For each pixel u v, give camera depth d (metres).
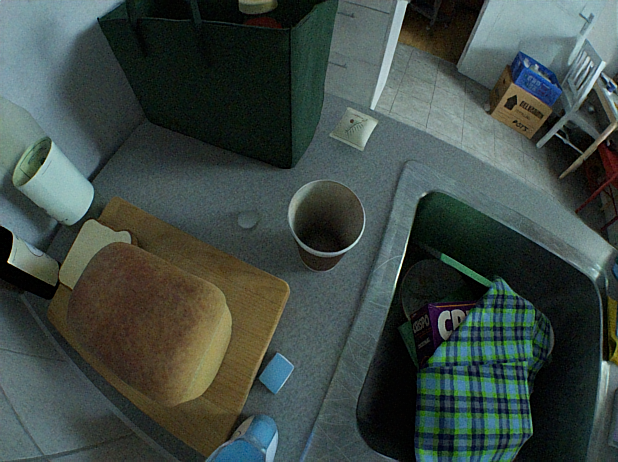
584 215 1.519
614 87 1.038
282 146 0.346
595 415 0.240
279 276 0.332
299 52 0.239
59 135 0.313
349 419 0.263
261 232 0.357
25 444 0.100
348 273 0.337
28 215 0.299
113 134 0.422
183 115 0.356
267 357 0.291
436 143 0.443
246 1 0.238
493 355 0.316
